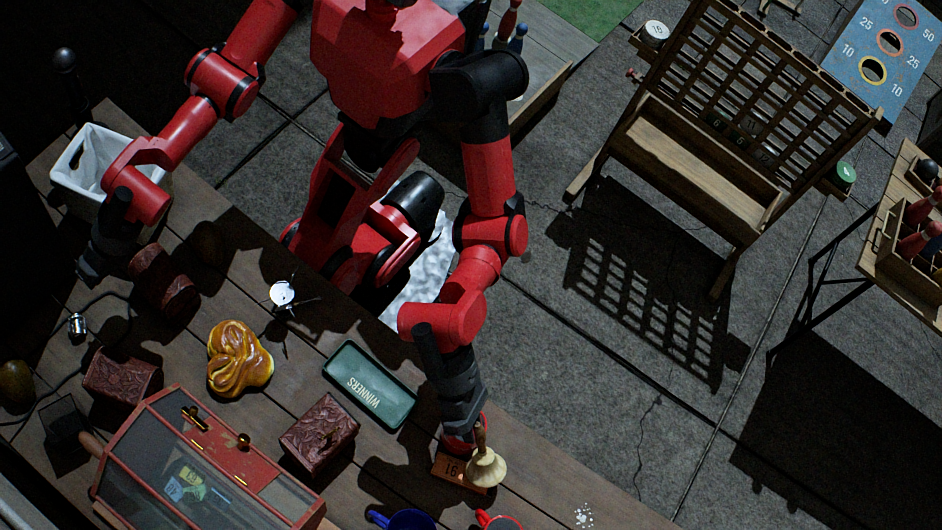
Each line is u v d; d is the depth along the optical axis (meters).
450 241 2.227
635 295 2.660
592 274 2.613
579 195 2.730
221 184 2.095
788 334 2.905
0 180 0.825
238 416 1.237
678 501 2.400
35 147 1.804
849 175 2.363
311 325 1.379
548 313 2.475
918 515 2.824
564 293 2.531
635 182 2.876
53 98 1.886
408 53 1.131
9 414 1.002
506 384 2.300
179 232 1.309
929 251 2.193
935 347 3.266
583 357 2.465
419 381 1.442
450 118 1.194
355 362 1.390
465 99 1.160
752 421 2.660
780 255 3.059
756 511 2.510
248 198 2.128
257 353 1.262
